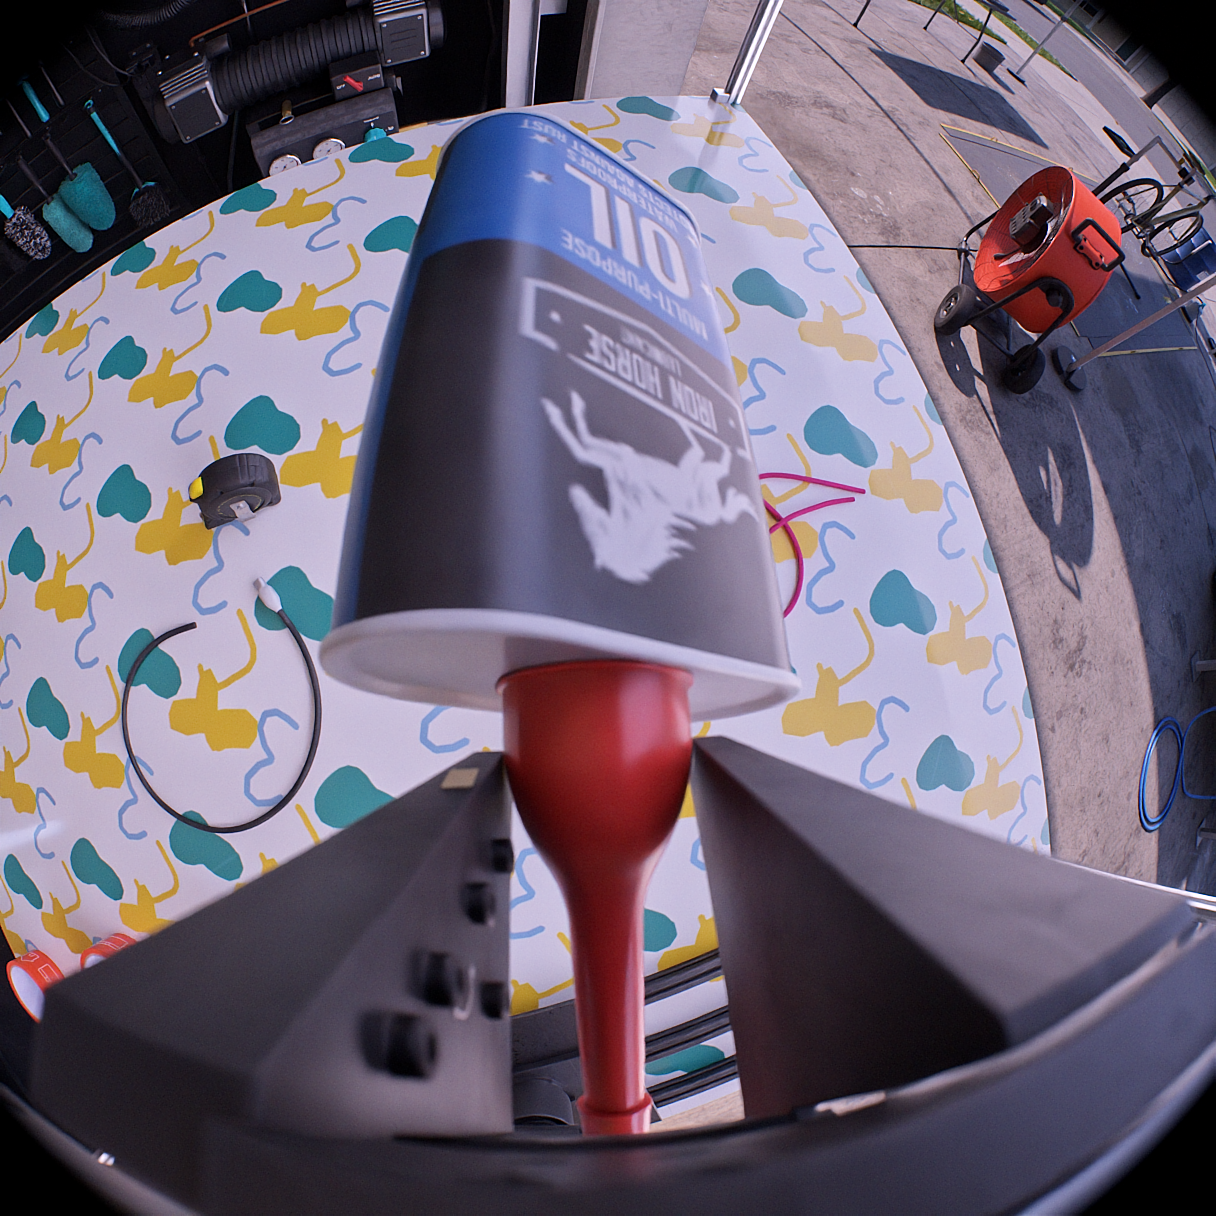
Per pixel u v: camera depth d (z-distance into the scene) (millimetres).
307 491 452
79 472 421
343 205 490
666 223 155
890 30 2110
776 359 521
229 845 406
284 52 549
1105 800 1515
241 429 450
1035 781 507
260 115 655
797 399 518
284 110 637
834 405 523
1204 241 1710
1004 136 2036
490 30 786
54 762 383
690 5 575
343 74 614
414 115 1087
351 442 462
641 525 97
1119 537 1660
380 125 738
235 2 474
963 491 533
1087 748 1521
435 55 901
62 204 650
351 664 92
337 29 556
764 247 540
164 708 412
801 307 534
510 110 129
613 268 121
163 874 390
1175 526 1759
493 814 90
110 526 422
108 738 398
